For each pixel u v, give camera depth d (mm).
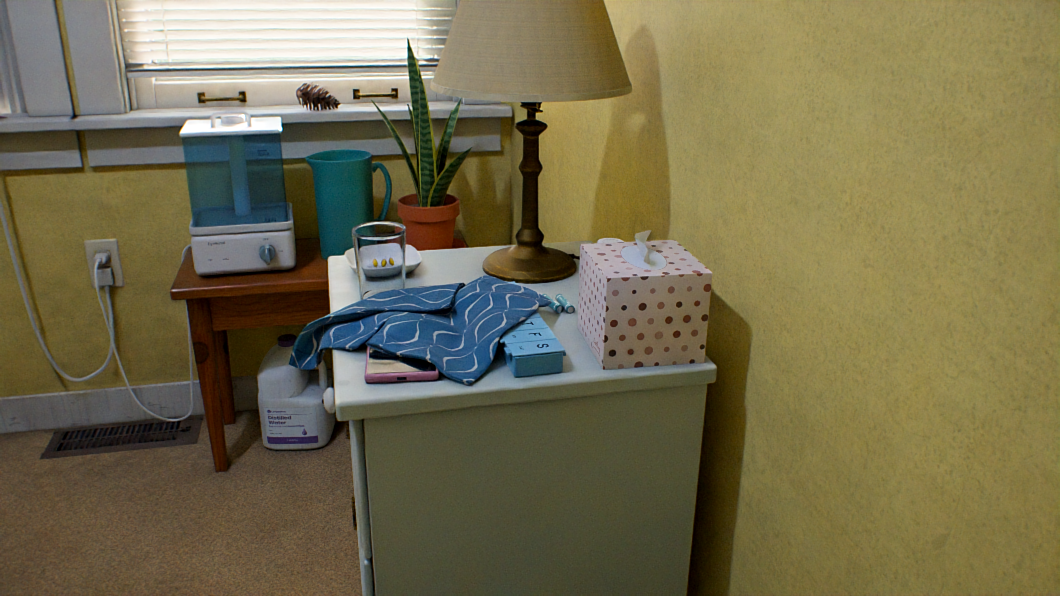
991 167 565
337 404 823
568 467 927
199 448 1943
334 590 1507
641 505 969
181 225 1928
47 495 1760
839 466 769
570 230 1585
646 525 981
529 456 910
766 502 911
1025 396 550
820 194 767
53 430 2006
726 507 1010
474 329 947
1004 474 573
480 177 2053
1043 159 522
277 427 1909
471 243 2107
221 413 1817
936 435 638
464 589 953
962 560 619
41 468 1854
